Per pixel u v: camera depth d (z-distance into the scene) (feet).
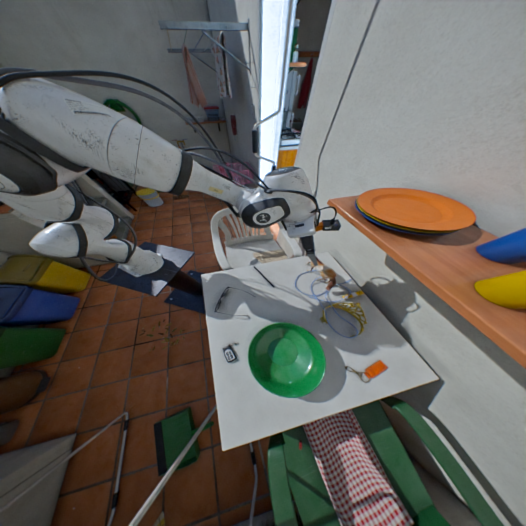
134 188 8.493
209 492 2.322
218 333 1.828
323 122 2.035
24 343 3.088
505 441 1.294
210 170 1.136
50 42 4.883
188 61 4.566
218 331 1.842
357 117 1.602
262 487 2.343
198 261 5.263
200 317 4.031
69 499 2.300
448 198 1.122
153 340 3.691
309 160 2.551
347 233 2.259
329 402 1.428
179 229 6.400
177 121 7.313
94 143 0.611
